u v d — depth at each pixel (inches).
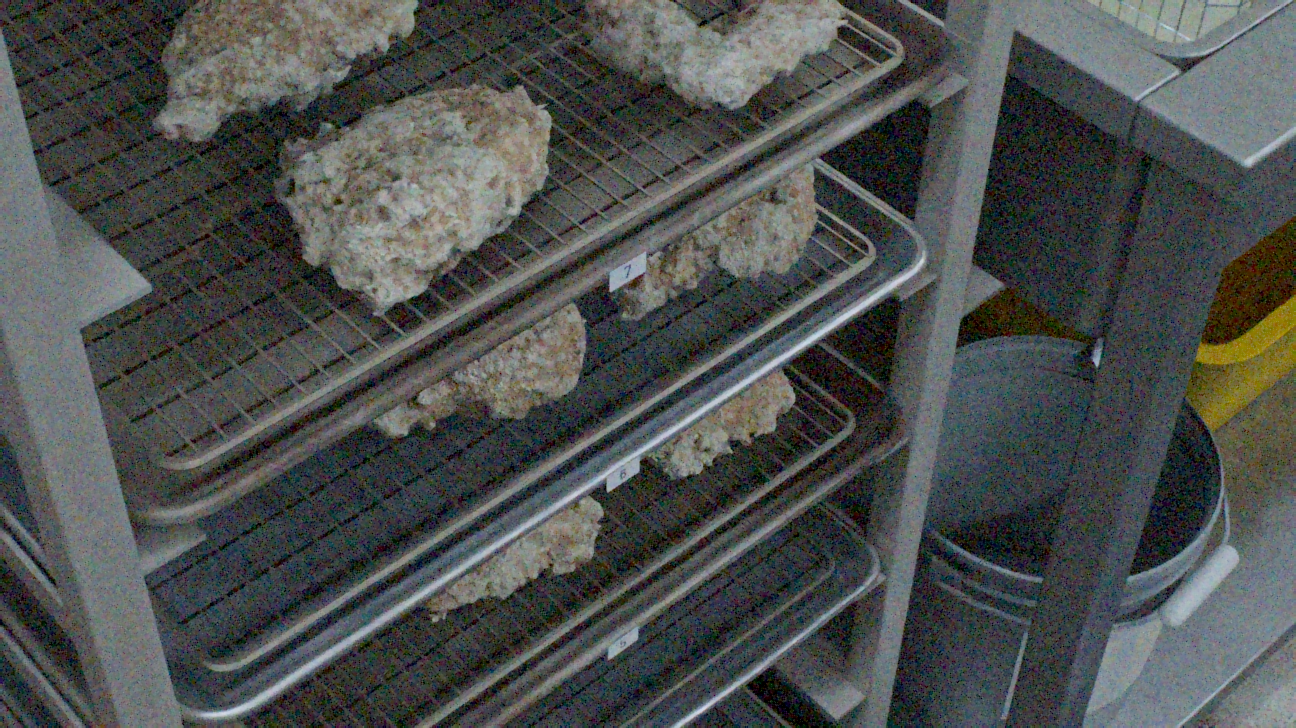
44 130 35.16
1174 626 55.54
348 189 30.65
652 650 45.69
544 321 35.68
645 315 39.27
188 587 34.15
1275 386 73.59
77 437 25.58
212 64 33.51
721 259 37.67
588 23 35.10
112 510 26.82
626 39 34.39
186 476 29.34
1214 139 38.48
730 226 37.85
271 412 29.31
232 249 32.98
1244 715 72.44
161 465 28.61
